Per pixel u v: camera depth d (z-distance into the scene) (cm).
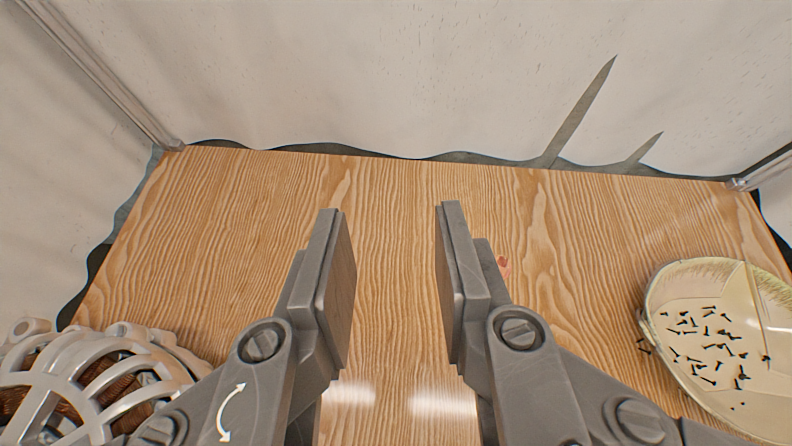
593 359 42.5
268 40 42.1
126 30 42.1
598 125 49.9
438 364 42.2
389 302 46.1
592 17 35.6
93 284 47.3
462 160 62.3
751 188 54.1
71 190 45.7
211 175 56.8
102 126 48.9
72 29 40.1
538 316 5.9
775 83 39.8
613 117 47.6
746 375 39.9
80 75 45.8
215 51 42.3
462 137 56.3
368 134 55.4
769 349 41.0
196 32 39.9
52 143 42.1
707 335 42.7
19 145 39.1
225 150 59.6
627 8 35.2
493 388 5.2
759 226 52.0
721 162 53.4
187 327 44.4
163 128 56.6
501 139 54.4
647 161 57.4
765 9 33.9
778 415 36.3
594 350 43.0
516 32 38.4
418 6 35.4
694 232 51.4
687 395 35.9
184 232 51.4
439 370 41.9
